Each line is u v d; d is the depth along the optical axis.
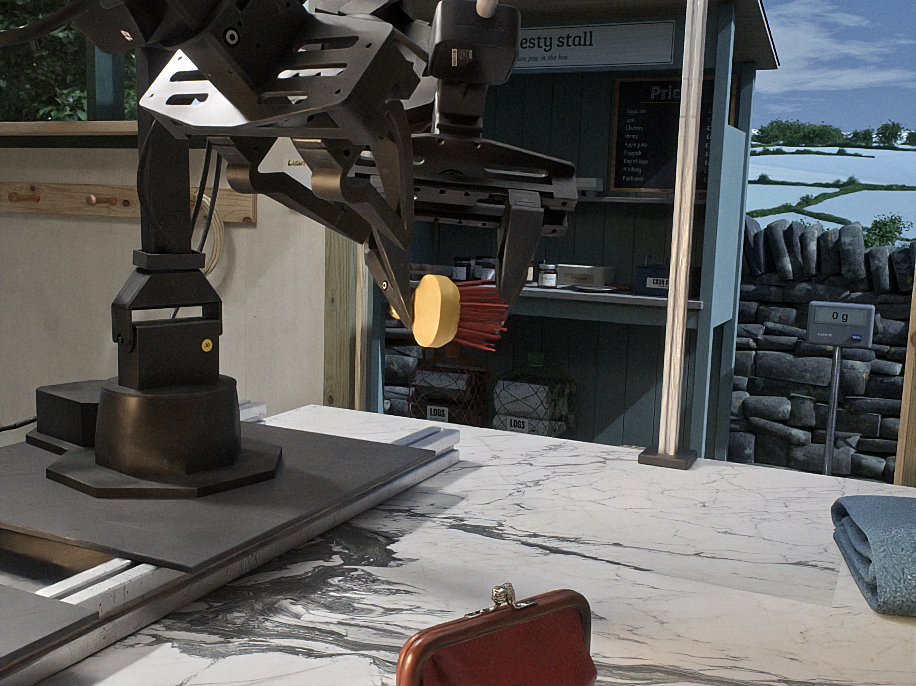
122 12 0.366
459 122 0.572
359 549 0.846
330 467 0.935
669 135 3.659
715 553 0.865
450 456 1.119
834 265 4.053
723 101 3.100
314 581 0.771
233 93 0.415
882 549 0.754
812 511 0.998
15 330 2.335
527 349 4.028
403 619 0.706
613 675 0.632
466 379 3.782
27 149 2.247
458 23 0.515
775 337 4.151
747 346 4.199
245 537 0.734
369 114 0.373
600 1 3.201
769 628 0.711
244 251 2.007
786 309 4.132
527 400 3.648
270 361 2.010
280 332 1.991
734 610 0.742
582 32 3.281
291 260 1.958
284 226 1.956
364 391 1.958
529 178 0.596
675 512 0.980
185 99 0.463
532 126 3.906
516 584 0.779
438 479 1.070
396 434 1.273
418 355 4.897
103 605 0.639
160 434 0.854
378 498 0.970
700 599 0.761
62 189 2.188
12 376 2.358
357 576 0.785
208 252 2.049
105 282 2.188
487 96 3.977
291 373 1.990
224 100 0.415
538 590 0.768
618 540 0.891
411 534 0.889
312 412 1.389
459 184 0.574
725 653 0.669
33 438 0.977
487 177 0.595
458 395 3.797
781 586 0.793
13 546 0.826
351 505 0.923
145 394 0.849
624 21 3.215
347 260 1.893
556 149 3.873
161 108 0.444
